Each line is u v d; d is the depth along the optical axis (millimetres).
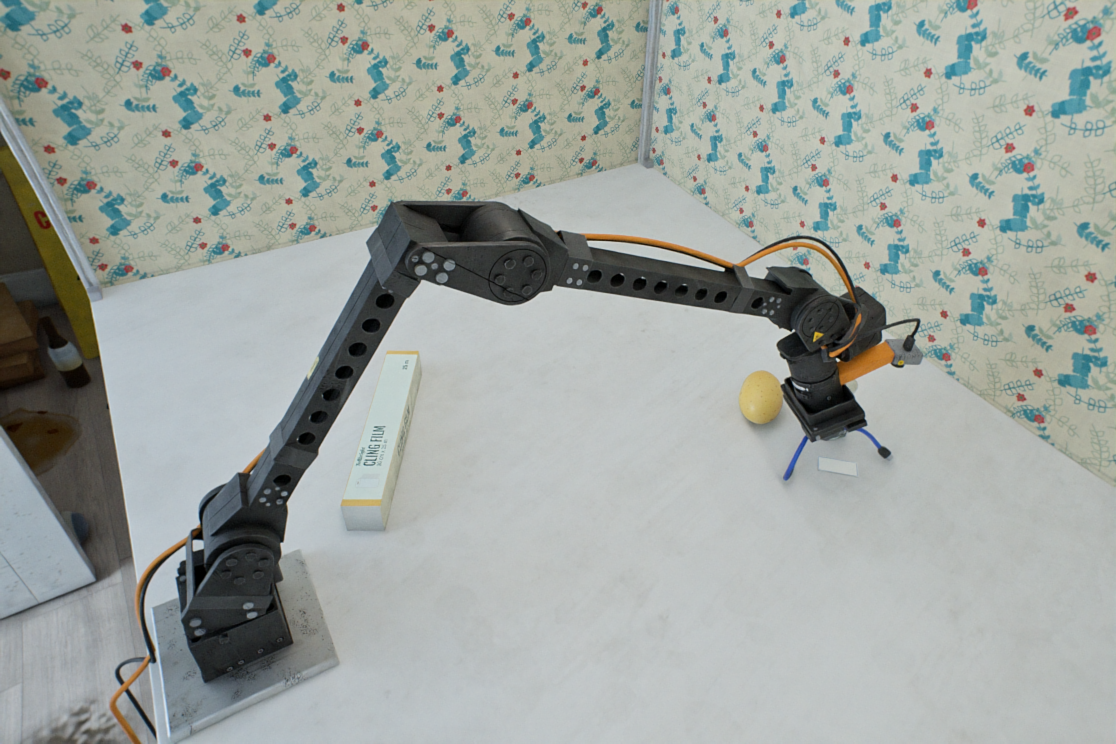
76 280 2327
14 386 2318
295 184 1472
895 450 1131
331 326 1338
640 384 1233
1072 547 1008
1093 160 982
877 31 1188
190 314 1357
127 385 1216
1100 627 925
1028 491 1077
